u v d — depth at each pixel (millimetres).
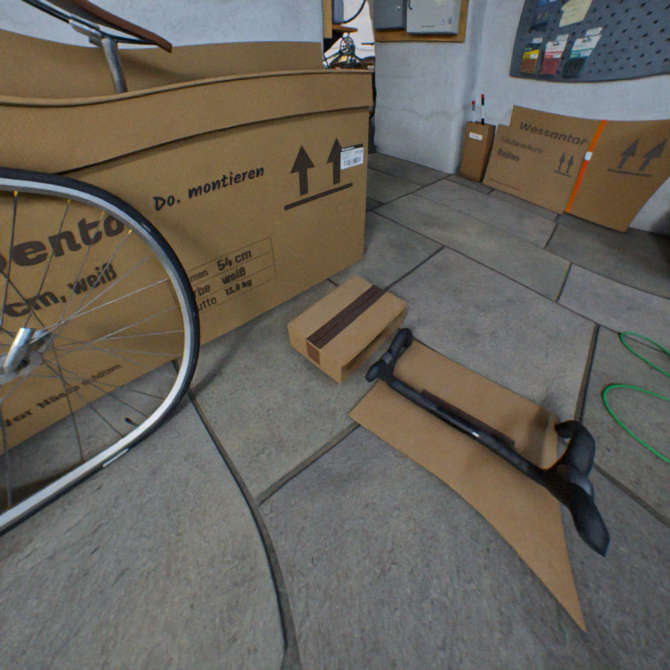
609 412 602
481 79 1837
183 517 458
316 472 531
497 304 964
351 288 929
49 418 585
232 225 757
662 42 1173
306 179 863
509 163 1796
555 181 1576
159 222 616
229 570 411
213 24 723
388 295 898
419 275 1124
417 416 634
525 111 1647
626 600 417
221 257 772
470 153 1957
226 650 373
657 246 1256
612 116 1344
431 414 635
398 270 1153
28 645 404
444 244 1310
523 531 438
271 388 723
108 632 395
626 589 423
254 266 862
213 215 708
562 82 1451
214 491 490
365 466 541
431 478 508
